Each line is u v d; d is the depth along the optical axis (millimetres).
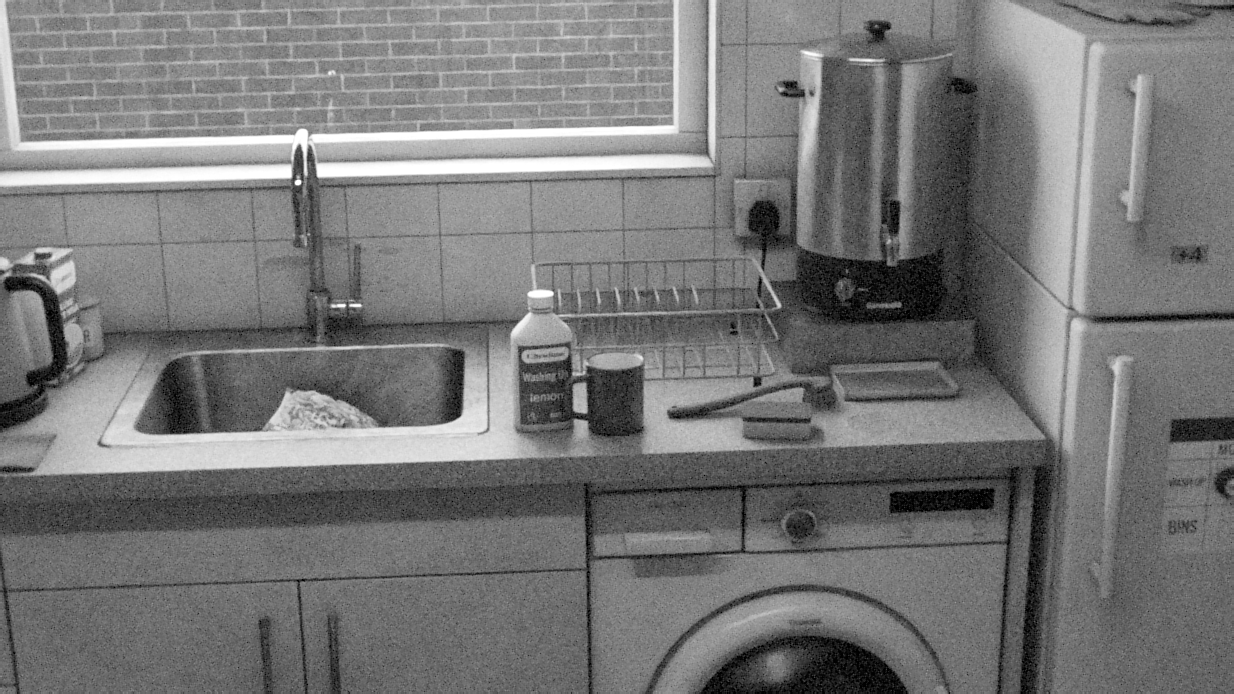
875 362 2716
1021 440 2438
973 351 2722
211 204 2886
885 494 2520
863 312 2703
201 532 2439
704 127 3009
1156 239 2342
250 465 2379
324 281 2865
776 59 2878
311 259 2846
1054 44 2443
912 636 2568
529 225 2933
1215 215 2337
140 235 2893
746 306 3002
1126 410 2348
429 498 2446
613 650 2570
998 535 2552
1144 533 2472
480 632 2513
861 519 2530
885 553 2553
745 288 2893
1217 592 2508
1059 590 2501
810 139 2683
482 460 2392
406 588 2485
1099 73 2273
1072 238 2402
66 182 2858
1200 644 2532
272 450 2431
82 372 2754
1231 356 2400
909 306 2709
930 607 2584
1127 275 2354
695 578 2544
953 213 2981
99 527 2426
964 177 2964
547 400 2474
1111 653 2526
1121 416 2349
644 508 2501
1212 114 2295
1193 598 2508
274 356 2848
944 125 2667
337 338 2892
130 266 2908
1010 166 2674
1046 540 2553
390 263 2937
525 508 2461
